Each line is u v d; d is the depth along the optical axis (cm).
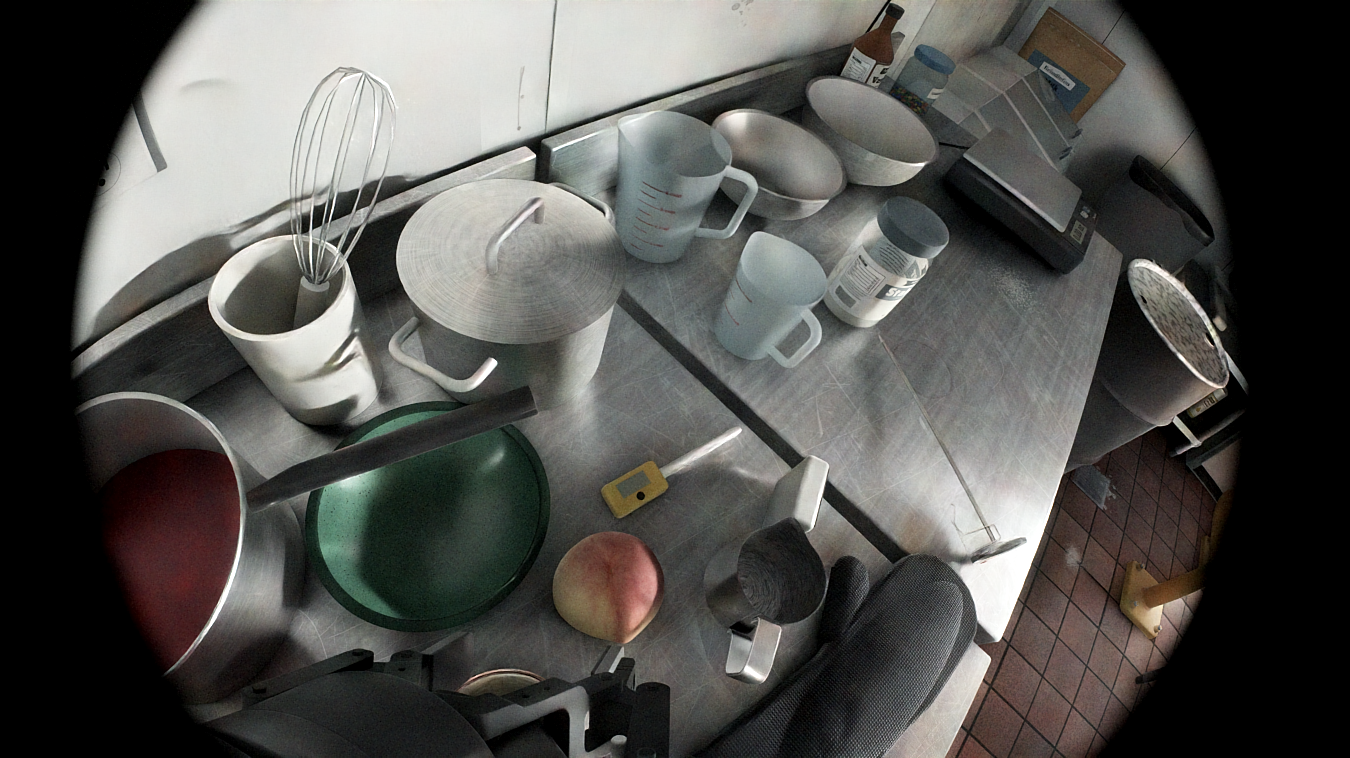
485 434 42.9
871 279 59.4
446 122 46.8
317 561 33.5
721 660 41.1
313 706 9.0
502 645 38.0
